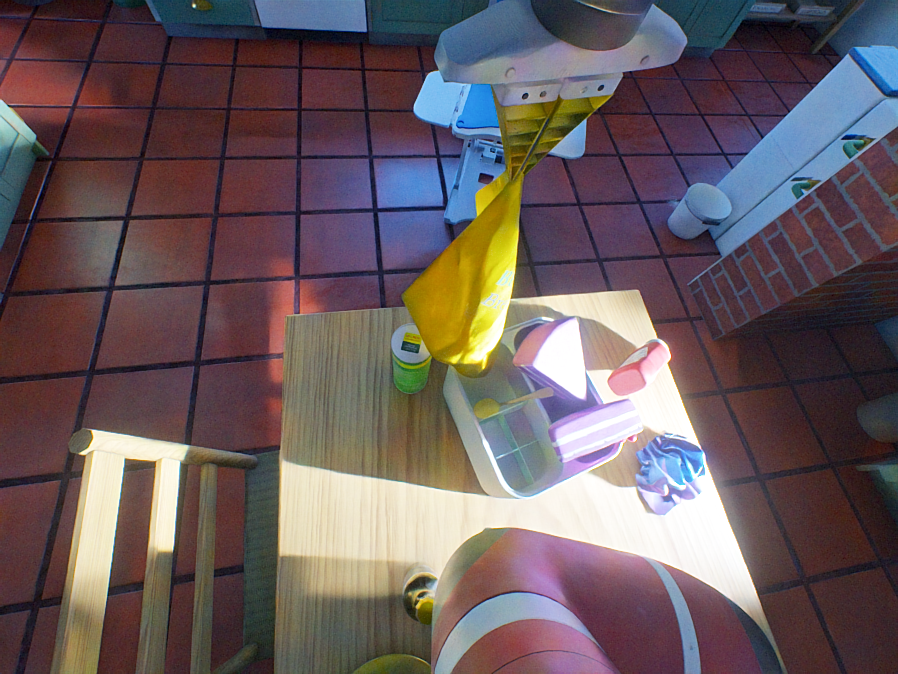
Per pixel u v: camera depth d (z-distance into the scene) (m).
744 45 2.918
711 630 0.290
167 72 2.067
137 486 1.266
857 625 1.353
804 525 1.475
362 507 0.641
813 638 1.319
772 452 1.583
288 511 0.626
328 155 1.962
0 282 1.490
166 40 2.170
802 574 1.404
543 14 0.198
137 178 1.768
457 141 2.116
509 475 0.604
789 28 3.117
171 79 2.049
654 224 2.035
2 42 2.013
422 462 0.682
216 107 2.008
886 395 1.631
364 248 1.755
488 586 0.249
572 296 0.866
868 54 1.374
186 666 1.099
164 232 1.666
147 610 0.546
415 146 2.061
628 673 0.268
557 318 0.838
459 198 1.914
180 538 1.221
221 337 1.505
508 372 0.657
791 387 1.726
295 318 0.765
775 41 3.008
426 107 1.474
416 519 0.643
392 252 1.764
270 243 1.706
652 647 0.276
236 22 2.117
